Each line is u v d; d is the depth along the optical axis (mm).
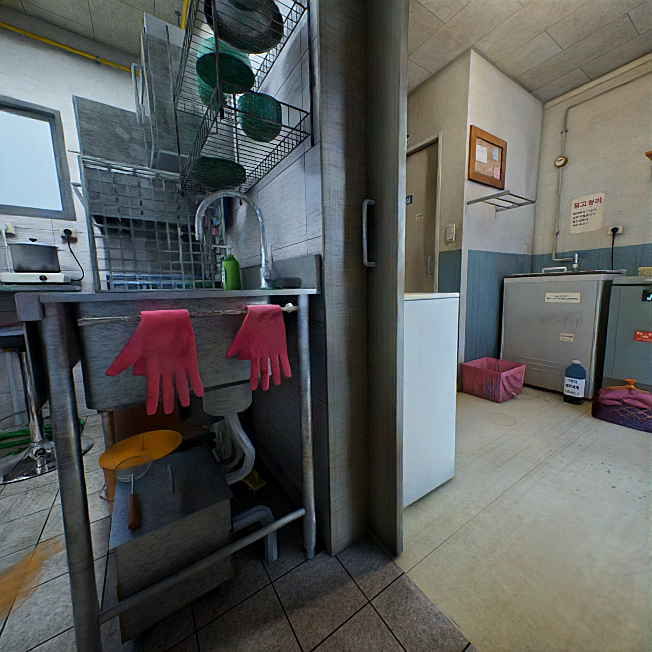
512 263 2612
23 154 1800
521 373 2212
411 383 1050
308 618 759
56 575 901
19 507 1189
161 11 1705
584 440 1575
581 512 1090
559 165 2562
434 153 2342
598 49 2074
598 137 2383
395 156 776
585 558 913
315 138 803
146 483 854
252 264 1312
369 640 711
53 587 866
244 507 1137
